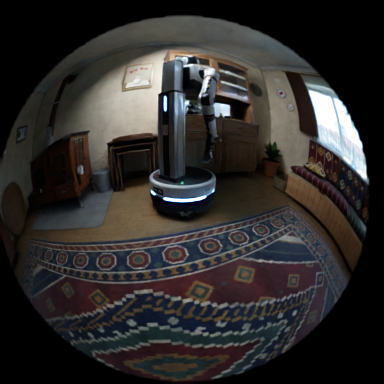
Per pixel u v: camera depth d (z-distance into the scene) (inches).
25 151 21.34
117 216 42.46
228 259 28.16
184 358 6.08
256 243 31.58
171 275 25.03
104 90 43.72
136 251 30.24
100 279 21.49
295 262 22.75
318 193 33.08
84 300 14.71
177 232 36.59
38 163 26.29
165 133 34.59
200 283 23.27
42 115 23.68
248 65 47.42
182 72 25.77
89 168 53.84
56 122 38.60
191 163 60.37
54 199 37.05
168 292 21.42
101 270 23.73
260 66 43.62
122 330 11.36
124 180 66.42
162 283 23.21
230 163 65.28
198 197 38.85
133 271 25.15
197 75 26.44
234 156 64.04
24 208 26.76
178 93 28.25
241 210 45.47
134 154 67.95
